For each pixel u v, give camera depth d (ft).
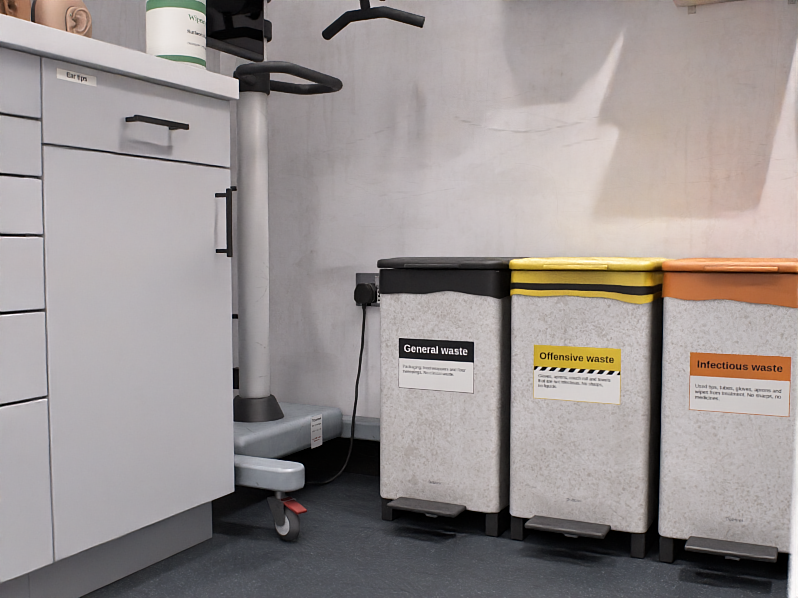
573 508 5.414
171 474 5.038
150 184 4.819
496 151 6.734
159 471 4.946
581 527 5.221
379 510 6.308
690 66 6.051
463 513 6.232
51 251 4.215
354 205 7.327
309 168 7.507
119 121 4.593
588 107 6.393
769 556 4.685
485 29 6.717
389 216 7.184
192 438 5.199
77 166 4.345
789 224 5.821
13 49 4.001
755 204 5.912
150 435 4.873
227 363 5.484
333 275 7.458
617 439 5.266
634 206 6.284
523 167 6.644
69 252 4.316
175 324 5.038
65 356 4.311
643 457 5.212
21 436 4.081
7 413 4.007
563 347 5.384
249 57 6.115
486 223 6.805
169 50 5.085
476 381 5.662
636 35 6.206
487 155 6.770
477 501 5.706
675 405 5.100
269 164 7.691
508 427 5.792
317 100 7.433
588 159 6.415
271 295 7.759
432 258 5.803
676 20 6.075
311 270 7.555
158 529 5.234
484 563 5.225
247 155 6.463
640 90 6.216
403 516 6.164
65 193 4.282
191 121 5.110
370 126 7.217
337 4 7.293
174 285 5.021
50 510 4.246
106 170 4.522
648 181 6.229
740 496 4.960
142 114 4.745
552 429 5.448
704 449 5.038
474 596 4.720
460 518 6.114
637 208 6.275
